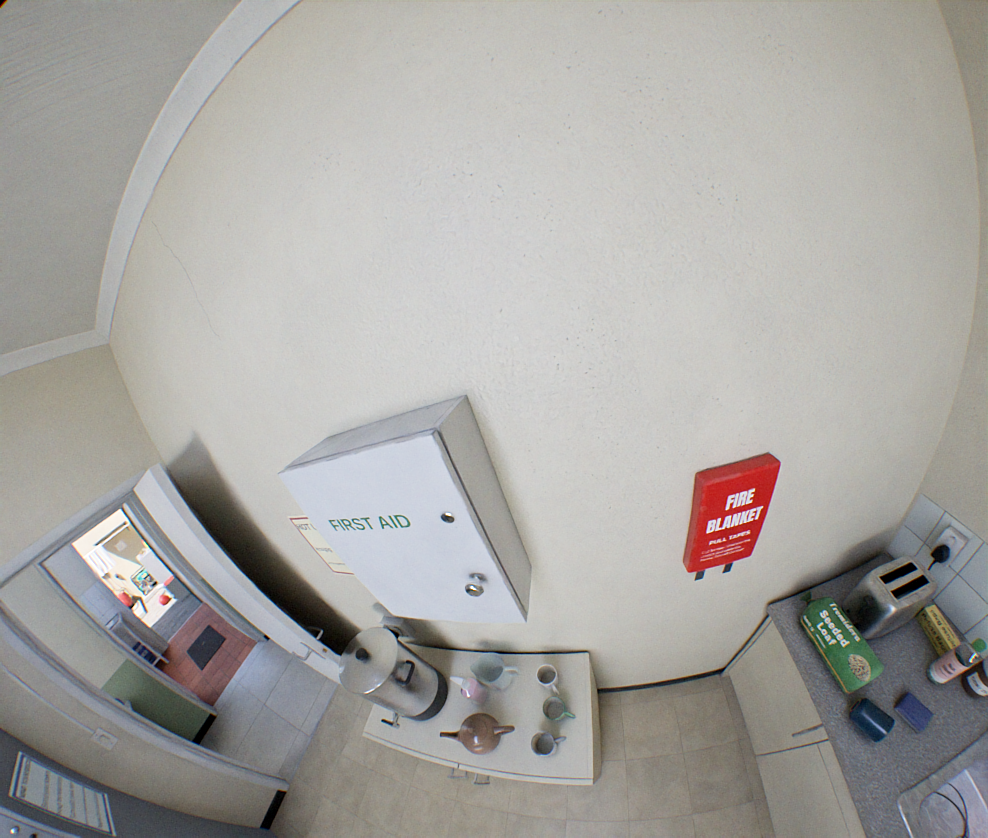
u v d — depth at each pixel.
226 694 1.203
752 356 0.319
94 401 0.494
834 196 0.165
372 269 0.352
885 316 0.209
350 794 0.686
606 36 0.142
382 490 0.348
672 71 0.153
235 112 0.199
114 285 0.387
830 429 0.332
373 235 0.327
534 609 0.699
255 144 0.243
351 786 0.733
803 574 0.519
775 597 0.580
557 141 0.240
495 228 0.308
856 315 0.234
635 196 0.259
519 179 0.272
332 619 1.124
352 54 0.171
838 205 0.169
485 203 0.293
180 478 0.849
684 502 0.458
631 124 0.210
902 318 0.193
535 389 0.405
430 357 0.406
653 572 0.562
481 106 0.224
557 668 0.771
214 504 0.842
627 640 0.751
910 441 0.275
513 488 0.498
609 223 0.283
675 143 0.210
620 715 0.946
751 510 0.398
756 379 0.333
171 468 0.837
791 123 0.136
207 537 0.569
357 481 0.349
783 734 0.354
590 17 0.127
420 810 0.640
